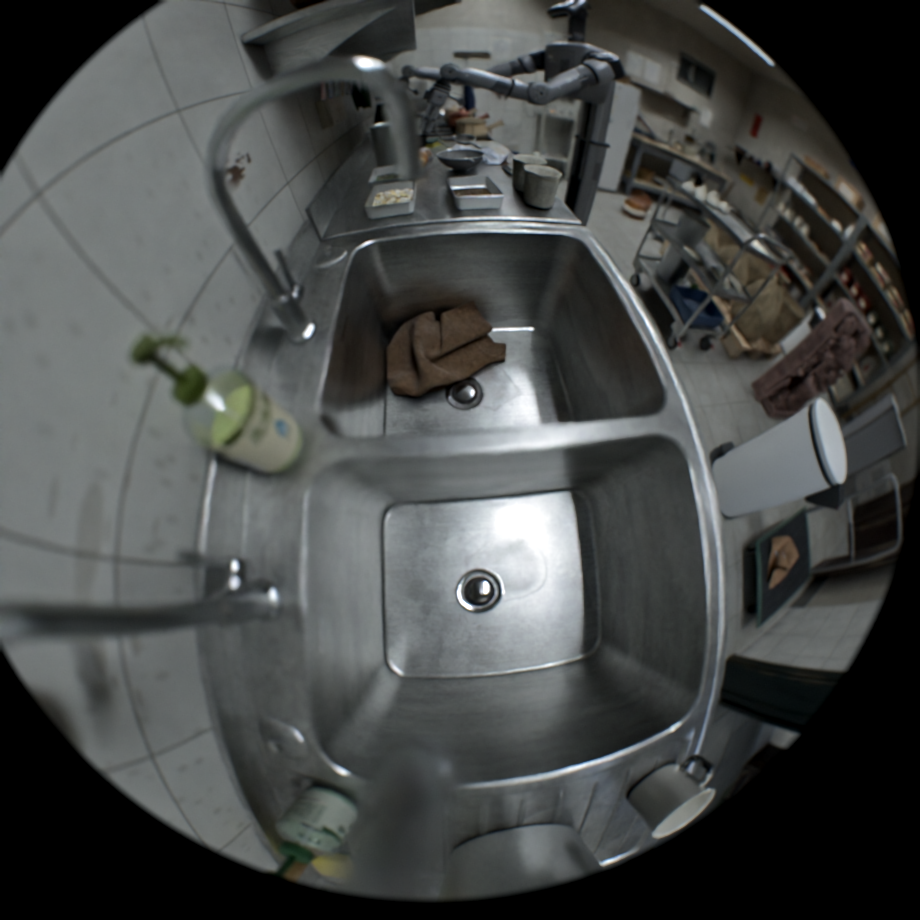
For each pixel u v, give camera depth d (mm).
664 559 262
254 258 239
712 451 988
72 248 63
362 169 733
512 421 584
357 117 689
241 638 197
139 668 76
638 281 1447
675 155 1557
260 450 229
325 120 423
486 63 1397
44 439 61
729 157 1348
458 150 632
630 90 1069
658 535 284
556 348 638
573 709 214
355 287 469
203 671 132
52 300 59
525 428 281
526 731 193
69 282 70
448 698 300
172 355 193
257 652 192
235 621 157
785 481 471
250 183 265
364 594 371
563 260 493
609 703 199
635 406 353
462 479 372
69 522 71
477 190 534
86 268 83
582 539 462
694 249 933
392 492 441
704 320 1059
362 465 302
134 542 127
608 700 207
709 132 1218
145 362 122
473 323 618
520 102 1813
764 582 519
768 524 737
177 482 191
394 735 205
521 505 507
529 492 503
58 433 74
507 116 2008
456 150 632
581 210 1083
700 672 127
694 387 1160
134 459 145
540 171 453
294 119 320
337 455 286
